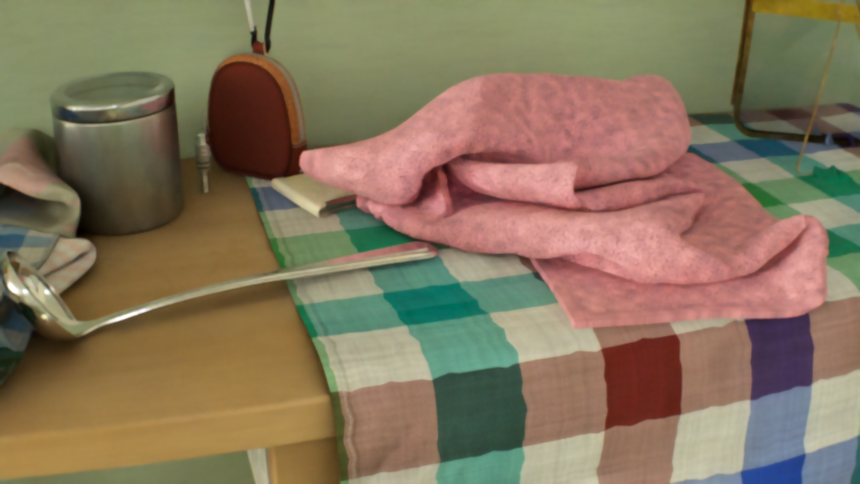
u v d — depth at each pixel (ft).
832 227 2.050
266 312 1.666
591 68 2.707
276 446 1.465
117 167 1.892
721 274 1.683
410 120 2.025
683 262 1.668
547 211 1.828
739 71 2.533
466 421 1.486
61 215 1.918
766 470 1.693
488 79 2.089
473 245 1.856
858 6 2.332
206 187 2.180
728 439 1.662
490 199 2.112
